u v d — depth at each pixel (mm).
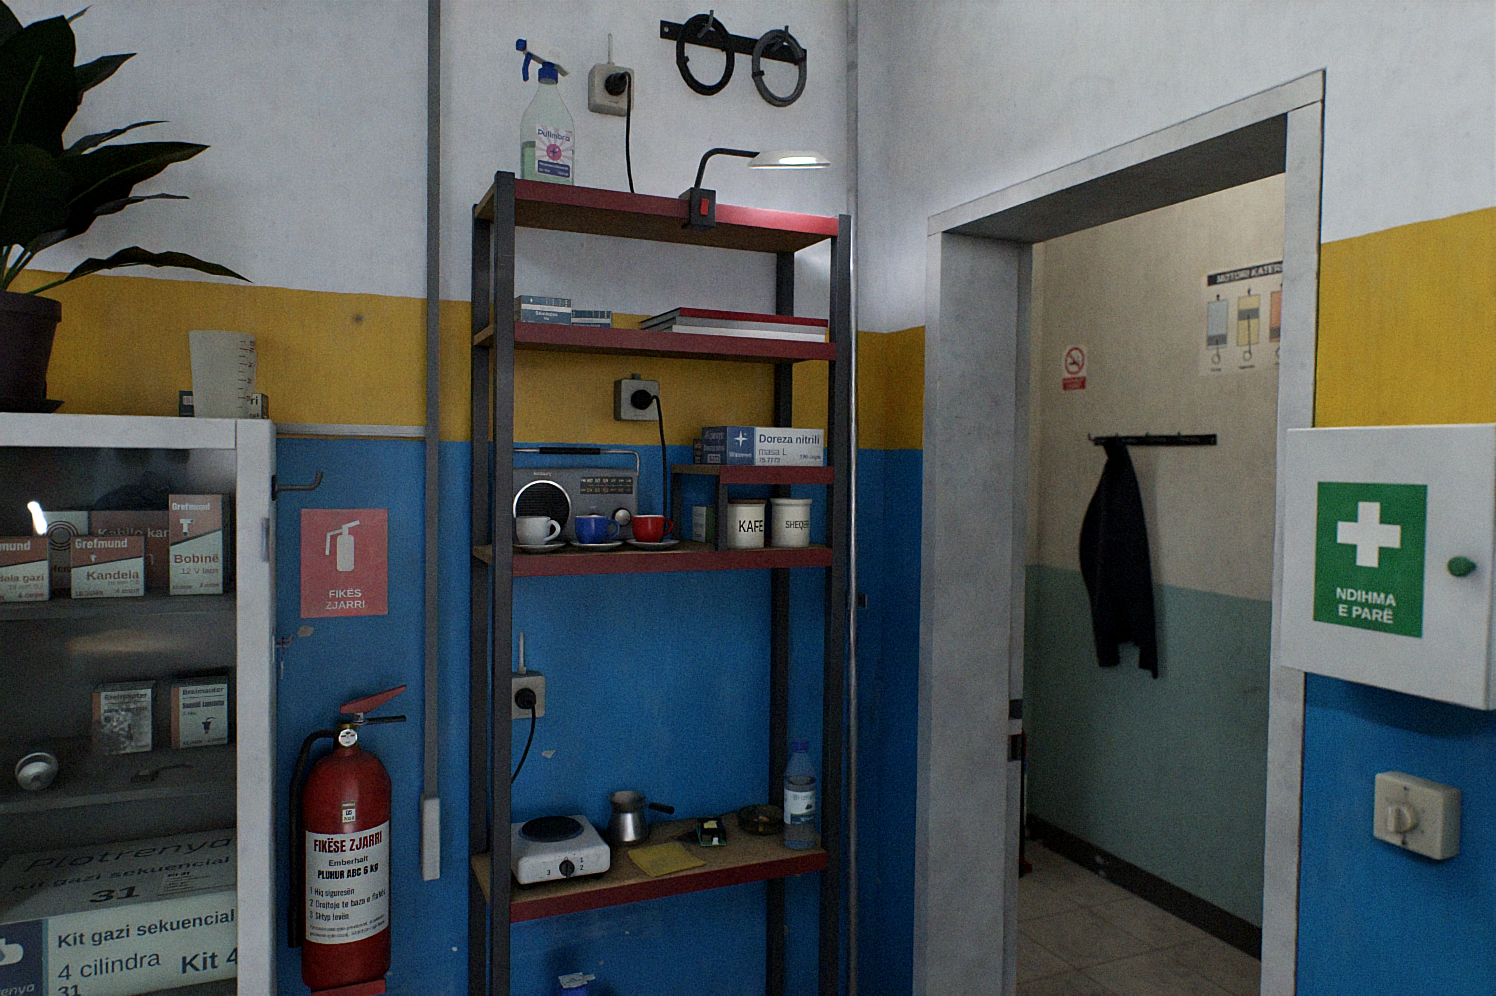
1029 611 4155
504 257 1687
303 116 1814
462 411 1944
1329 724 1323
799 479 1926
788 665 2250
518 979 2027
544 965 2048
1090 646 3876
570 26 2003
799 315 2231
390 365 1888
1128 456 3592
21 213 1340
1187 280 3452
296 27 1804
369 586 1884
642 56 2065
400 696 1916
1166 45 1572
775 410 2196
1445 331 1189
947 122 2104
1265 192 3172
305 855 1740
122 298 1711
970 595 2185
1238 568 3264
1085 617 3901
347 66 1840
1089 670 3881
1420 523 1107
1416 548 1111
